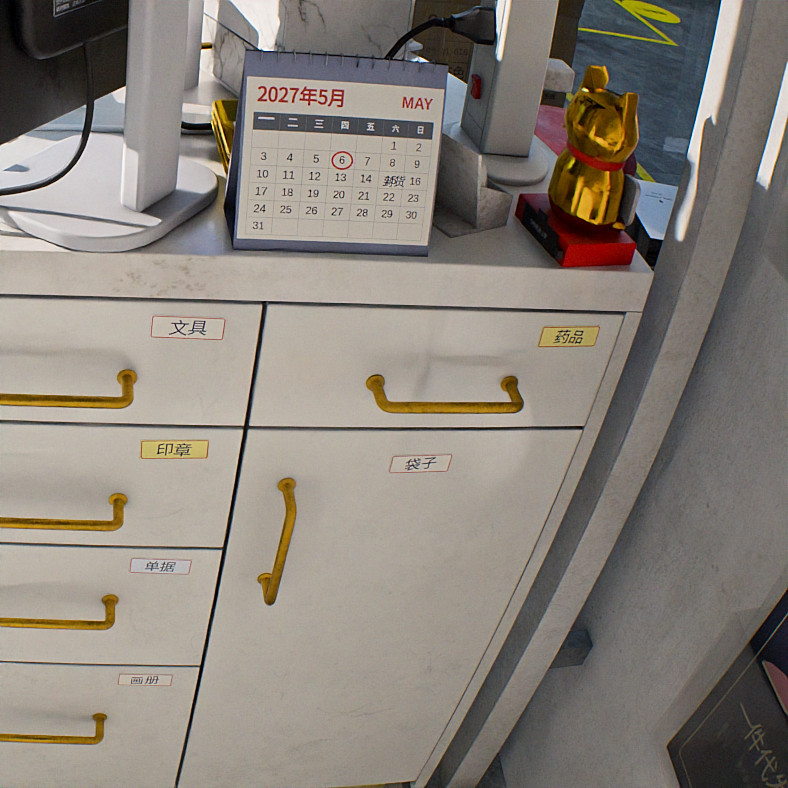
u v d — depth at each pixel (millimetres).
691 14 4989
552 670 1204
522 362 824
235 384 850
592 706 1071
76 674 1080
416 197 765
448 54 3148
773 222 781
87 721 1132
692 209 791
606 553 1002
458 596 993
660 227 1928
